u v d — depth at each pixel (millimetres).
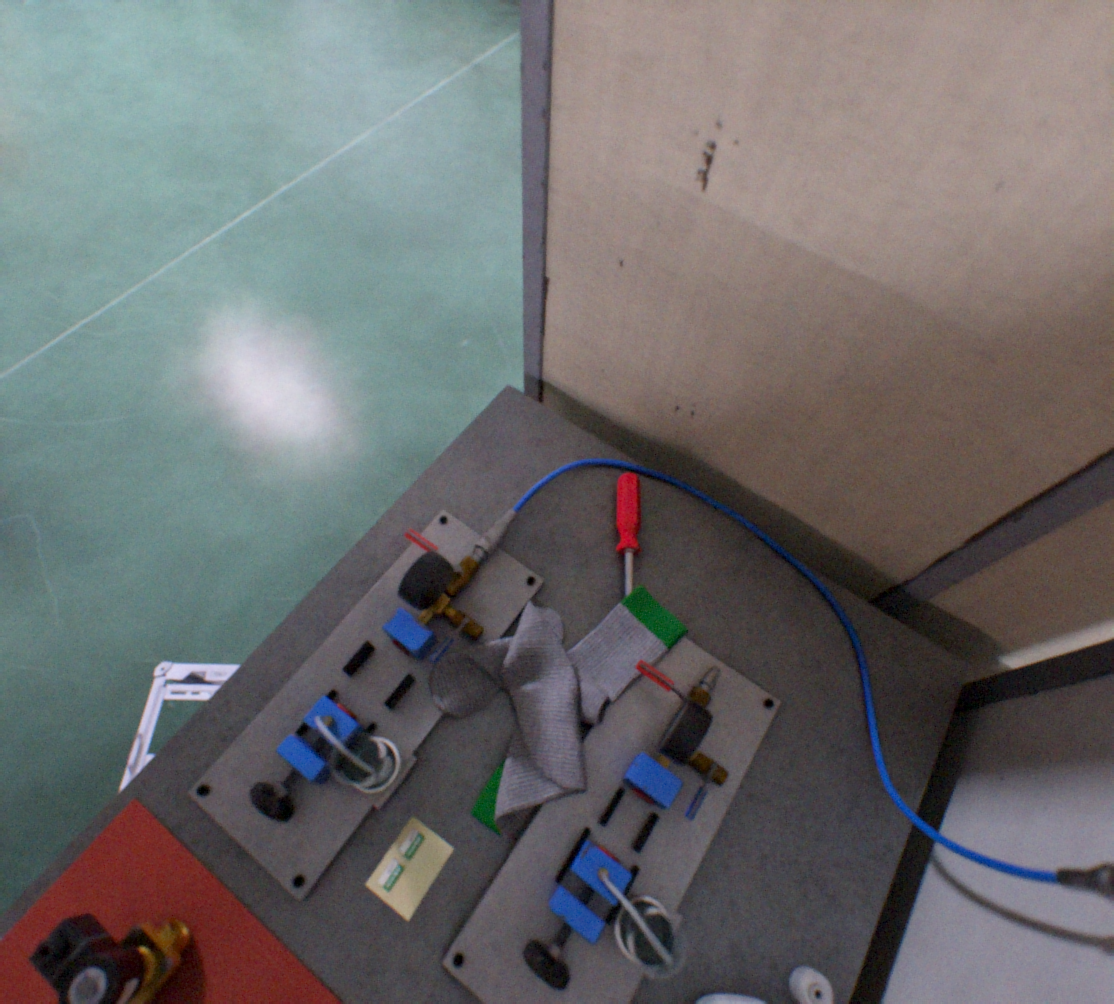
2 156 2275
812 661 713
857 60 410
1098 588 606
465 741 654
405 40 2782
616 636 706
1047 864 500
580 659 693
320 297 2018
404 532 765
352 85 2596
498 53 2767
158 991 523
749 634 724
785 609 741
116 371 1840
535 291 776
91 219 2141
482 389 1870
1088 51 344
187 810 611
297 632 700
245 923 569
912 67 395
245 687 669
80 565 1551
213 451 1725
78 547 1573
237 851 597
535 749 638
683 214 575
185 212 2180
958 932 545
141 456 1707
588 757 639
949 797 671
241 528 1619
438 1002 550
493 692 672
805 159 475
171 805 613
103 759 1347
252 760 622
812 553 847
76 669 1433
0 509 1613
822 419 659
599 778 630
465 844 609
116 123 2399
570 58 528
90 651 1453
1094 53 343
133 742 1047
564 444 837
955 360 522
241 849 598
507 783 617
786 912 595
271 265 2077
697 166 532
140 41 2675
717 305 630
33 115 2398
